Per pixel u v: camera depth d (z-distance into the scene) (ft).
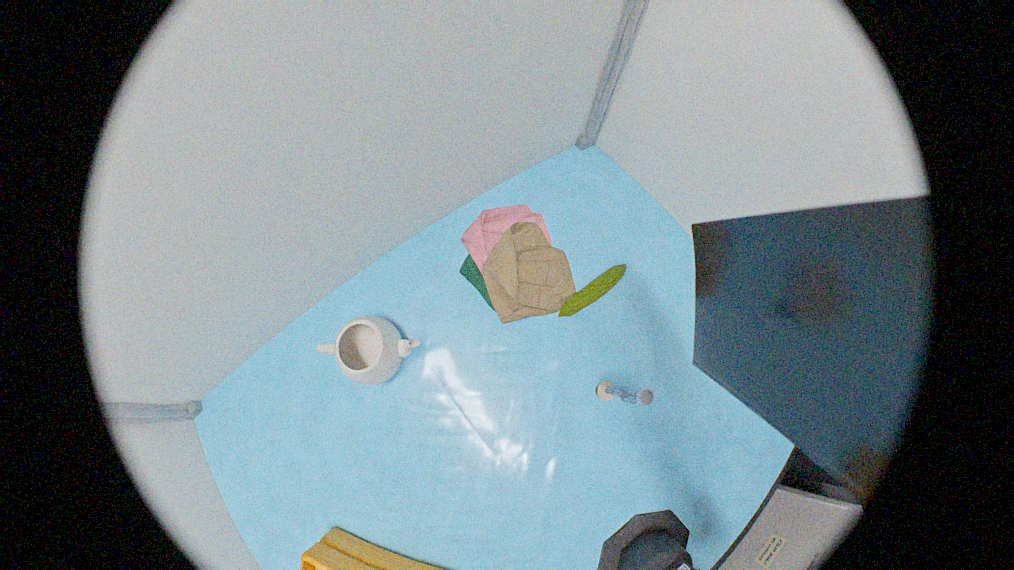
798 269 0.317
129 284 0.465
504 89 1.233
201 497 0.788
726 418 1.385
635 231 1.905
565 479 1.267
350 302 1.606
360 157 1.033
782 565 0.978
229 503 0.938
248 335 1.257
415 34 0.728
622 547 1.053
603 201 1.993
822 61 0.516
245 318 1.153
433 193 1.592
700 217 1.733
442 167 1.455
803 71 0.623
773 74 0.762
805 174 0.893
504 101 1.310
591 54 1.330
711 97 1.141
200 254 0.711
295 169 0.840
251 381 1.330
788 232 0.332
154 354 0.701
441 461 1.283
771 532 1.418
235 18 0.317
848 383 0.197
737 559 1.450
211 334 0.997
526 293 1.622
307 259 1.250
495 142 1.565
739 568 1.327
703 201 1.634
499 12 0.821
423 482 1.225
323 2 0.451
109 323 0.418
